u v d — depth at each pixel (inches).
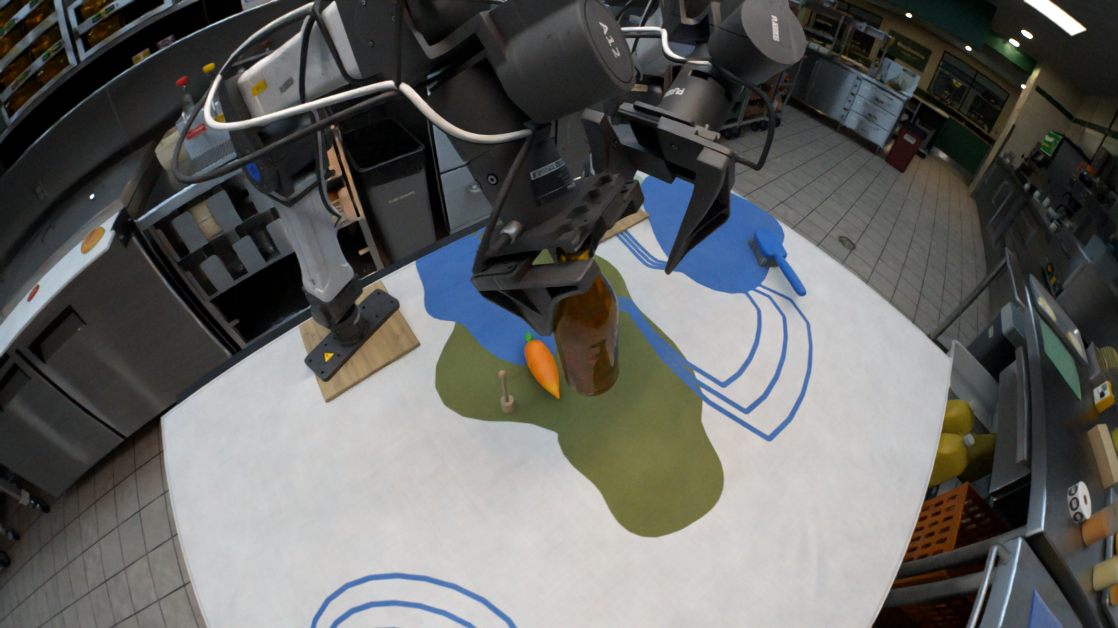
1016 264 31.00
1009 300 65.12
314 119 8.91
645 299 28.10
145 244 25.18
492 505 17.81
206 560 11.80
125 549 22.09
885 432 21.93
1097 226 38.88
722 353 25.51
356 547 15.11
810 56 145.08
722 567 16.40
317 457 17.77
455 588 14.77
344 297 19.04
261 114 8.76
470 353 23.67
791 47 7.75
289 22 5.72
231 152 30.87
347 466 17.83
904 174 140.62
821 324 28.29
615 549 16.91
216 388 18.90
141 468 31.68
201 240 31.12
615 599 15.22
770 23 7.54
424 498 17.52
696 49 10.59
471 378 22.53
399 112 58.01
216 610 10.17
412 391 21.46
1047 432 13.66
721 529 17.78
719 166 8.82
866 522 17.68
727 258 32.29
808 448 21.10
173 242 29.45
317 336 22.58
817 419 22.51
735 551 16.96
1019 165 117.21
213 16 25.75
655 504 18.60
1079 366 18.79
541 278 8.92
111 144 26.20
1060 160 66.28
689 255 31.95
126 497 27.39
